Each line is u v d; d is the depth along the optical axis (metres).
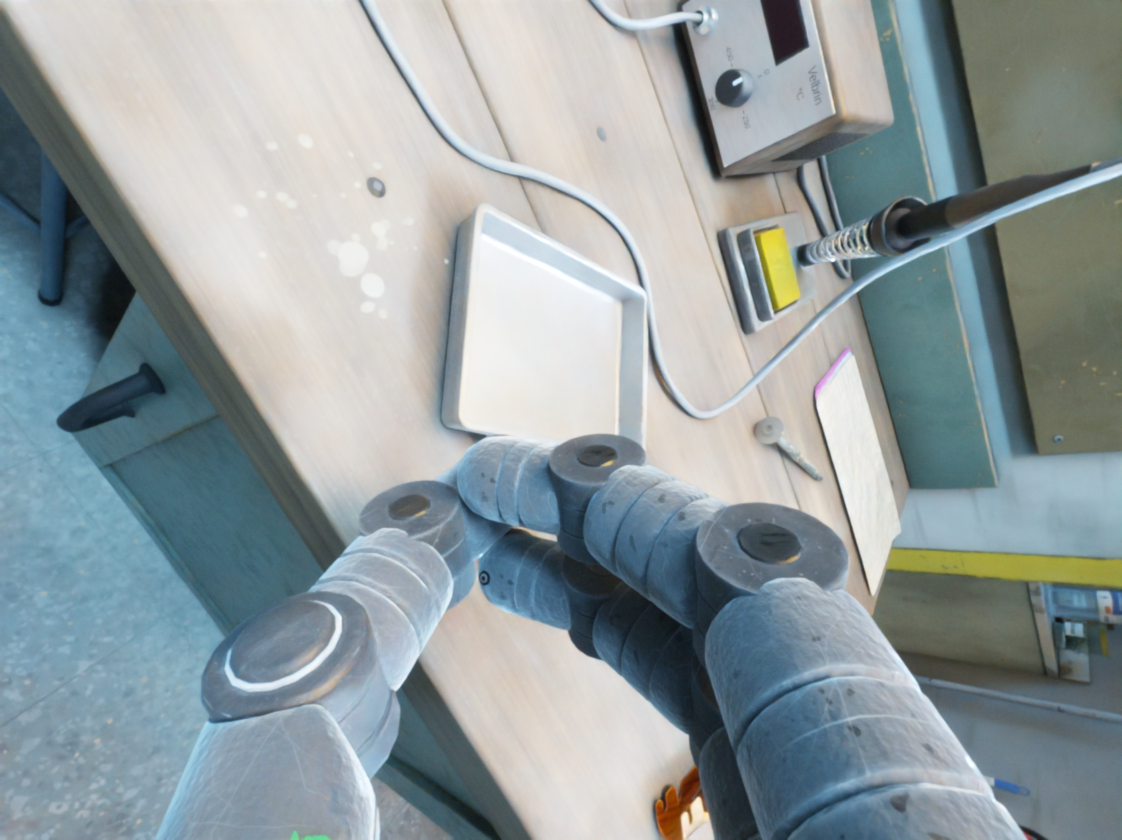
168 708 0.851
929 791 0.052
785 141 0.359
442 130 0.228
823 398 0.502
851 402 0.557
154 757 0.833
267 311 0.175
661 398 0.327
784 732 0.062
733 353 0.398
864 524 0.546
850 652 0.067
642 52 0.355
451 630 0.210
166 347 0.282
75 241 0.831
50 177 0.572
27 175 0.800
